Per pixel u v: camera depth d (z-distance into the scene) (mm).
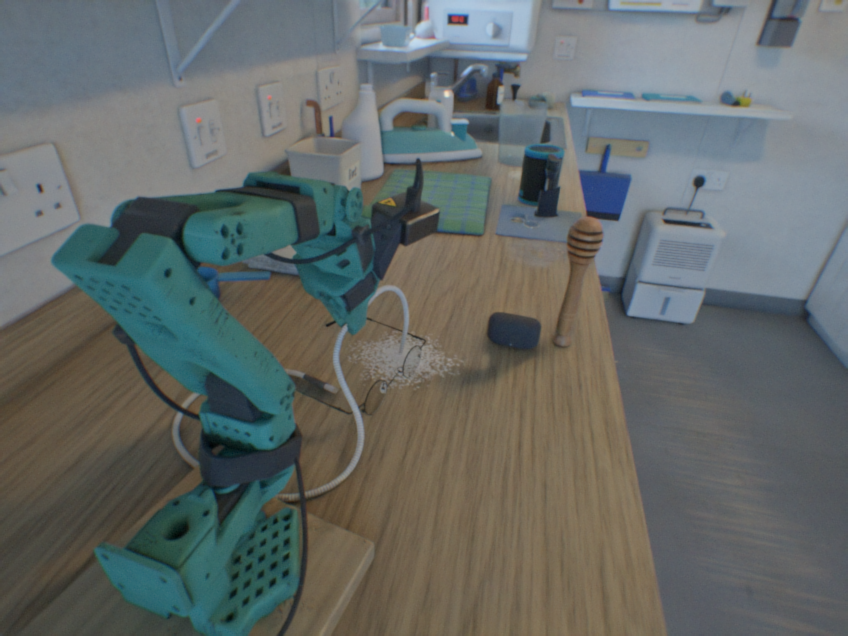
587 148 2216
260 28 853
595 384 532
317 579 326
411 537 373
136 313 221
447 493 407
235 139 826
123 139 598
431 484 414
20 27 463
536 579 348
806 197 2147
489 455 443
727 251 2338
